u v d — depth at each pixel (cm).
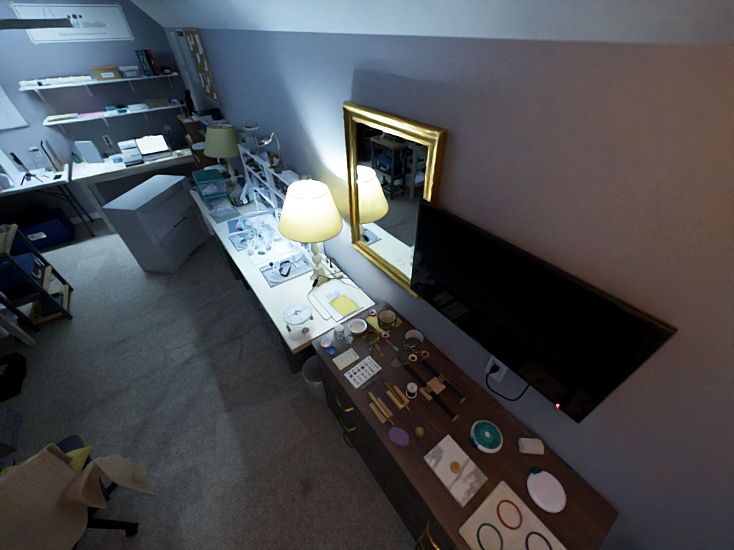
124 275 315.8
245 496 167.3
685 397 67.6
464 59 77.3
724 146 48.5
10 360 226.1
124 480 124.8
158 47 359.1
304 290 186.7
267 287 189.3
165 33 356.4
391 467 120.5
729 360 58.8
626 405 79.6
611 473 92.4
